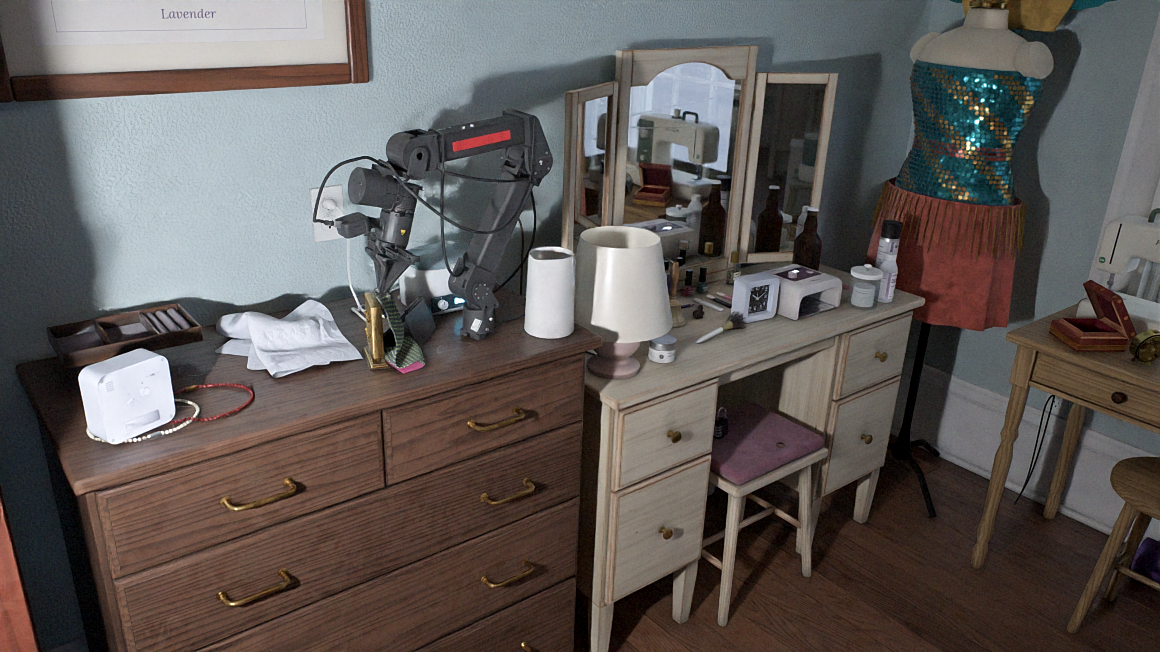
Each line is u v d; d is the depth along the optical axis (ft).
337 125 5.973
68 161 5.064
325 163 6.007
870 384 8.306
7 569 3.582
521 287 7.006
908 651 7.572
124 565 4.366
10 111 4.817
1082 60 8.614
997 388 10.017
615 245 6.599
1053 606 8.182
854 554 8.800
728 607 7.739
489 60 6.527
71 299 5.306
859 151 9.705
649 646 7.518
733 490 7.308
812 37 8.633
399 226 5.094
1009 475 10.049
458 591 5.841
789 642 7.621
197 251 5.671
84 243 5.252
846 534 9.106
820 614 7.965
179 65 5.220
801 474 8.031
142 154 5.290
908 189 8.853
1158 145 8.220
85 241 5.252
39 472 5.511
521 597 6.243
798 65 8.638
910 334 10.742
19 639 3.703
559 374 5.773
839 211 9.835
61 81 4.848
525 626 6.369
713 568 8.515
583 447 6.648
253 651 4.998
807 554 8.340
